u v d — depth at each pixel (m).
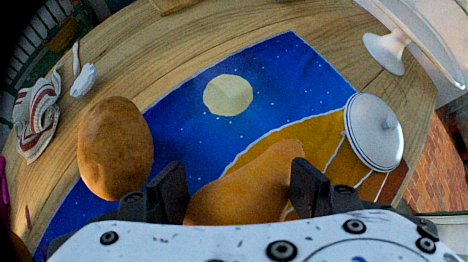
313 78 0.198
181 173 0.092
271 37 0.206
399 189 0.182
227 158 0.156
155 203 0.062
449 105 1.630
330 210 0.059
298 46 0.209
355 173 0.175
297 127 0.176
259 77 0.184
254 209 0.090
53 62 0.374
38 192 0.086
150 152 0.110
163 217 0.065
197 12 0.203
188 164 0.149
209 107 0.165
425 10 0.198
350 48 0.234
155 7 0.186
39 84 0.073
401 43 0.203
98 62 0.154
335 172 0.171
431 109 0.251
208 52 0.184
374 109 0.175
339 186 0.074
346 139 0.183
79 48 0.152
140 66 0.164
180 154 0.149
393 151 0.167
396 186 0.182
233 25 0.203
